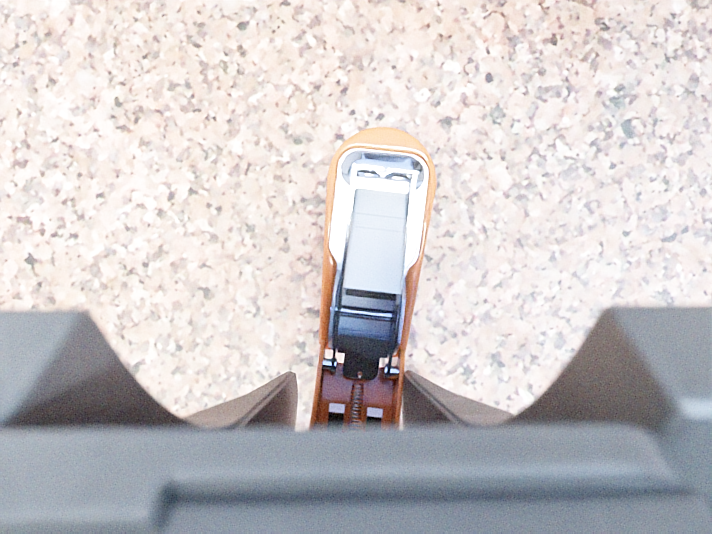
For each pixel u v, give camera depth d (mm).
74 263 264
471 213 268
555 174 269
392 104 268
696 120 271
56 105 264
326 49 267
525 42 269
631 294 270
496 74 269
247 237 266
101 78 265
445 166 268
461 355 268
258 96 266
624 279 270
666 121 271
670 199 270
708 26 271
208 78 266
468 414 86
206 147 266
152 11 265
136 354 264
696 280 271
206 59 266
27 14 264
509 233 269
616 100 270
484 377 268
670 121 271
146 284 265
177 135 265
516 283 269
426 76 268
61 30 264
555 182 269
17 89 264
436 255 268
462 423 81
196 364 265
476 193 268
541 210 269
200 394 265
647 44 271
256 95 266
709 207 271
